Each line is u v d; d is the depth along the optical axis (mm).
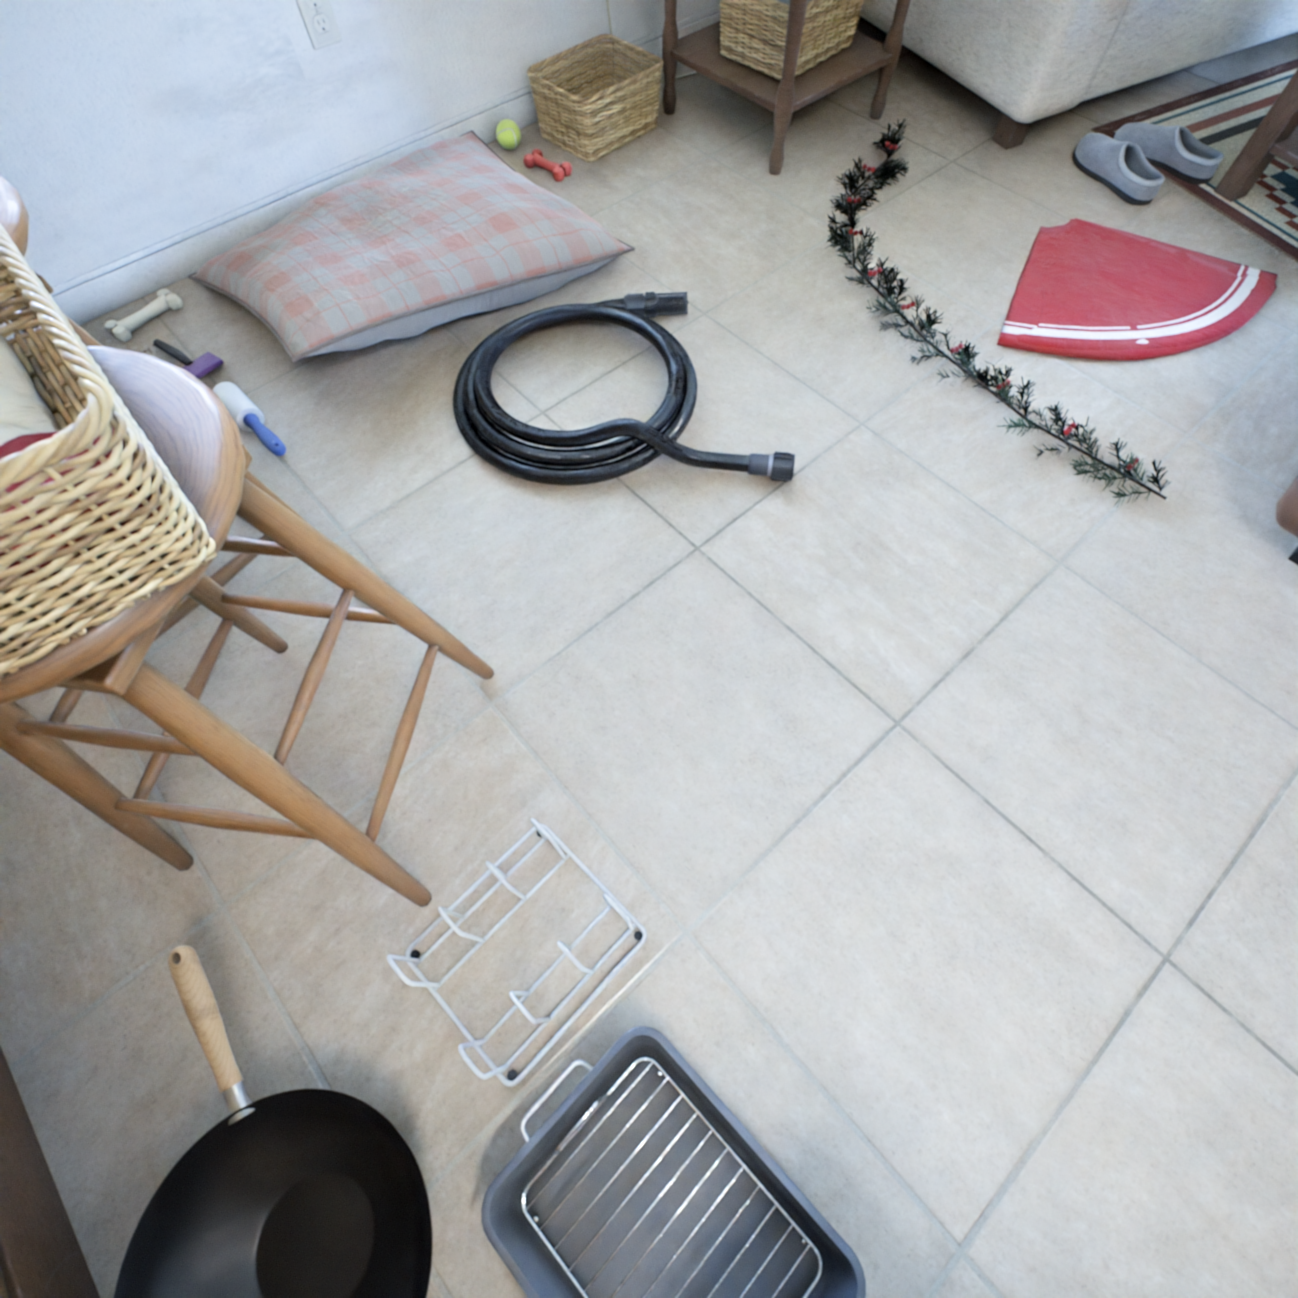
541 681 1083
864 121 1859
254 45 1373
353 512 1240
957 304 1505
